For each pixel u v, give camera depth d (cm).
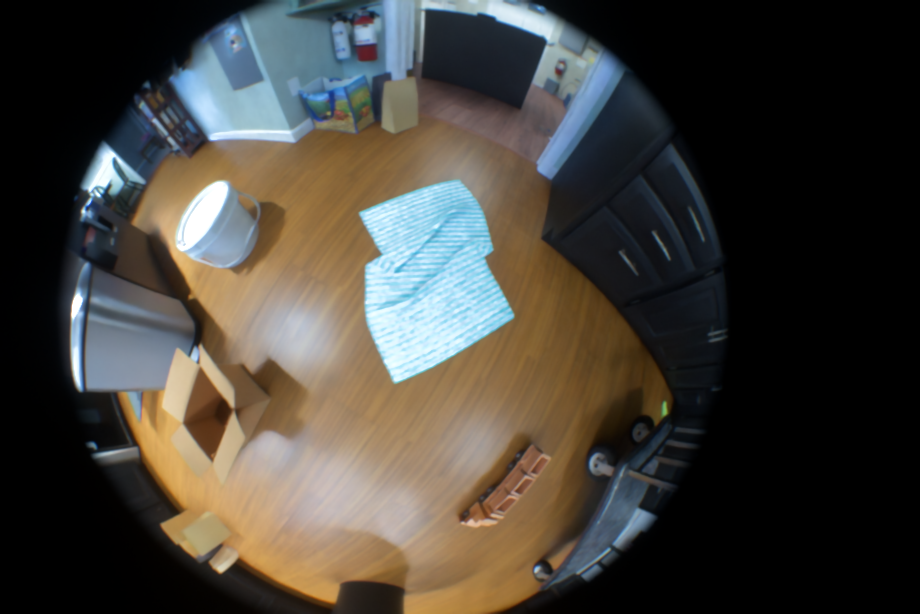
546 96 125.1
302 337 65.7
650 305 38.1
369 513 51.7
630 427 49.8
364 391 62.1
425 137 85.4
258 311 67.7
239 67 28.8
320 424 59.8
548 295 67.4
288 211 76.3
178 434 35.8
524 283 68.4
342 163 81.5
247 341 65.5
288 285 69.4
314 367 63.7
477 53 63.7
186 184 90.7
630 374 58.1
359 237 72.6
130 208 106.9
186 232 50.0
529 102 109.4
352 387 62.4
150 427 52.9
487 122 91.5
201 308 68.4
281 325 66.6
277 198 78.3
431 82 108.5
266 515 48.6
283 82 49.4
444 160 81.1
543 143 89.5
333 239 72.7
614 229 35.0
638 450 25.3
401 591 32.5
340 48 44.9
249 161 87.3
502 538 44.5
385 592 29.7
